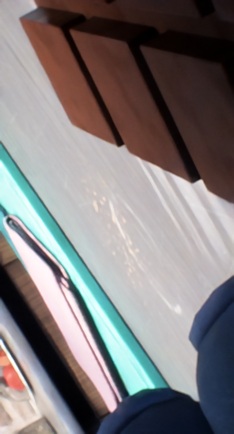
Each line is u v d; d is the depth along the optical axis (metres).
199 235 0.553
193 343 0.093
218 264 0.549
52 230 0.934
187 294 0.643
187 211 0.550
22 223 1.037
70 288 0.949
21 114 0.823
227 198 0.334
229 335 0.087
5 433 3.207
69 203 0.837
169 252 0.629
